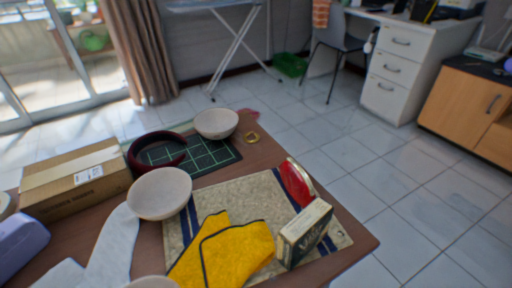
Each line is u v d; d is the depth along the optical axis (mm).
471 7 1575
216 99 2391
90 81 2226
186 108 2275
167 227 510
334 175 1598
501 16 1627
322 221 425
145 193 543
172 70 2259
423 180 1549
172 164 621
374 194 1474
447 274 1120
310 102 2309
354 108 2212
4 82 1883
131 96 2244
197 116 728
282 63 2760
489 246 1215
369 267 1151
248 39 2652
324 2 1919
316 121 2070
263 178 608
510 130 1444
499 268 1135
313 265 448
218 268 436
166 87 2283
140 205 519
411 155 1727
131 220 514
